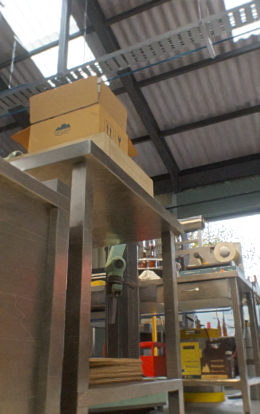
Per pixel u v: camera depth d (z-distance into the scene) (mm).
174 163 8368
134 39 6393
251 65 6463
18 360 624
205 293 2528
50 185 786
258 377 2661
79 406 745
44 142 1225
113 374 1064
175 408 1232
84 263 858
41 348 677
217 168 8128
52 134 1222
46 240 747
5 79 7297
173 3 5838
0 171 635
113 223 1364
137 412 1599
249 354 3388
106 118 1209
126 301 1818
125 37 6367
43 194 731
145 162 8522
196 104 7223
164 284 1390
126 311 1800
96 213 1272
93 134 1147
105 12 6060
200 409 2684
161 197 8650
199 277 2566
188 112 7405
